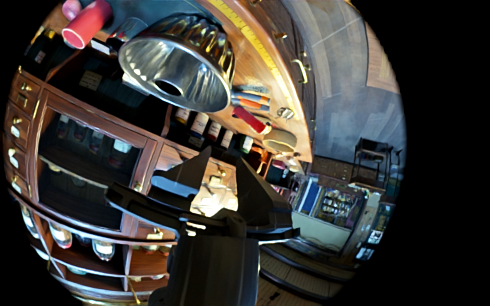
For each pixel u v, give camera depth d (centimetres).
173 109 53.6
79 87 32.2
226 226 6.4
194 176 7.4
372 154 64.7
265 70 20.8
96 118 26.1
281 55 15.7
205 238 5.3
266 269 143.6
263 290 84.4
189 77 19.5
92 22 8.7
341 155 175.3
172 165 42.2
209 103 27.4
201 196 52.8
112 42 15.2
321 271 82.7
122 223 33.5
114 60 33.8
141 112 52.7
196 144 73.1
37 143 12.8
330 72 61.9
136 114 51.5
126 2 9.4
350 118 84.0
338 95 75.5
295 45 33.2
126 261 32.6
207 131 64.0
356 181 79.0
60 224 15.7
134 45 15.1
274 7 21.7
